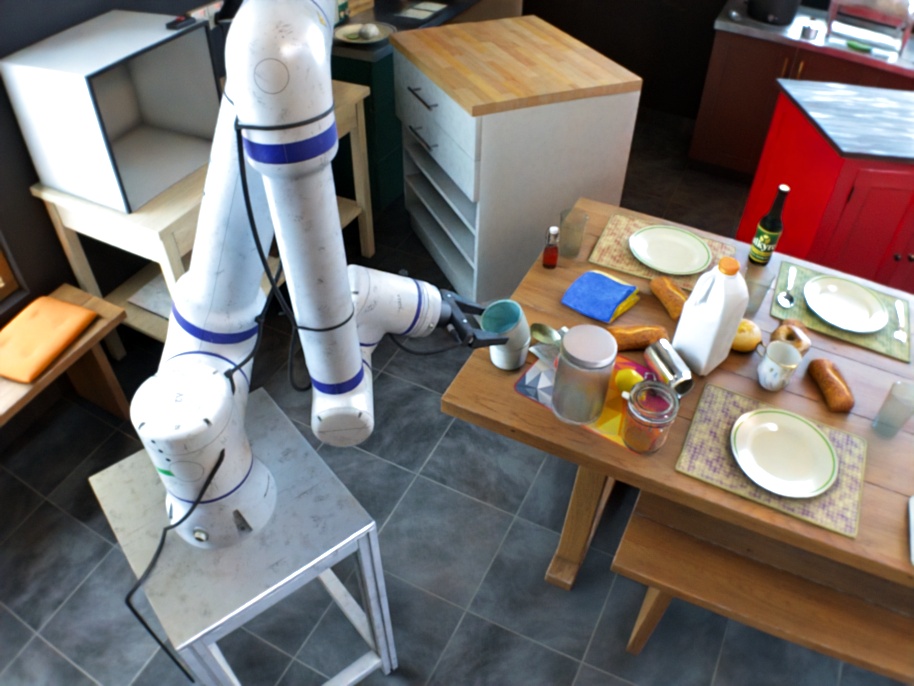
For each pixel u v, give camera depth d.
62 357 1.923
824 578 1.390
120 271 2.454
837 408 1.334
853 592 1.360
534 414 1.351
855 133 2.061
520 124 2.127
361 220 2.864
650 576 1.412
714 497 1.201
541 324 1.522
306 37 0.685
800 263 1.739
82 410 2.315
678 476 1.237
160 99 2.158
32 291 2.114
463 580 1.871
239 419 1.053
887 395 1.383
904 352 1.478
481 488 2.103
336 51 2.621
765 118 3.186
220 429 0.986
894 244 2.230
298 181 0.782
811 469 1.235
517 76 2.193
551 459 2.186
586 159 2.335
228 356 1.099
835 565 1.412
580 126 2.229
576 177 2.370
